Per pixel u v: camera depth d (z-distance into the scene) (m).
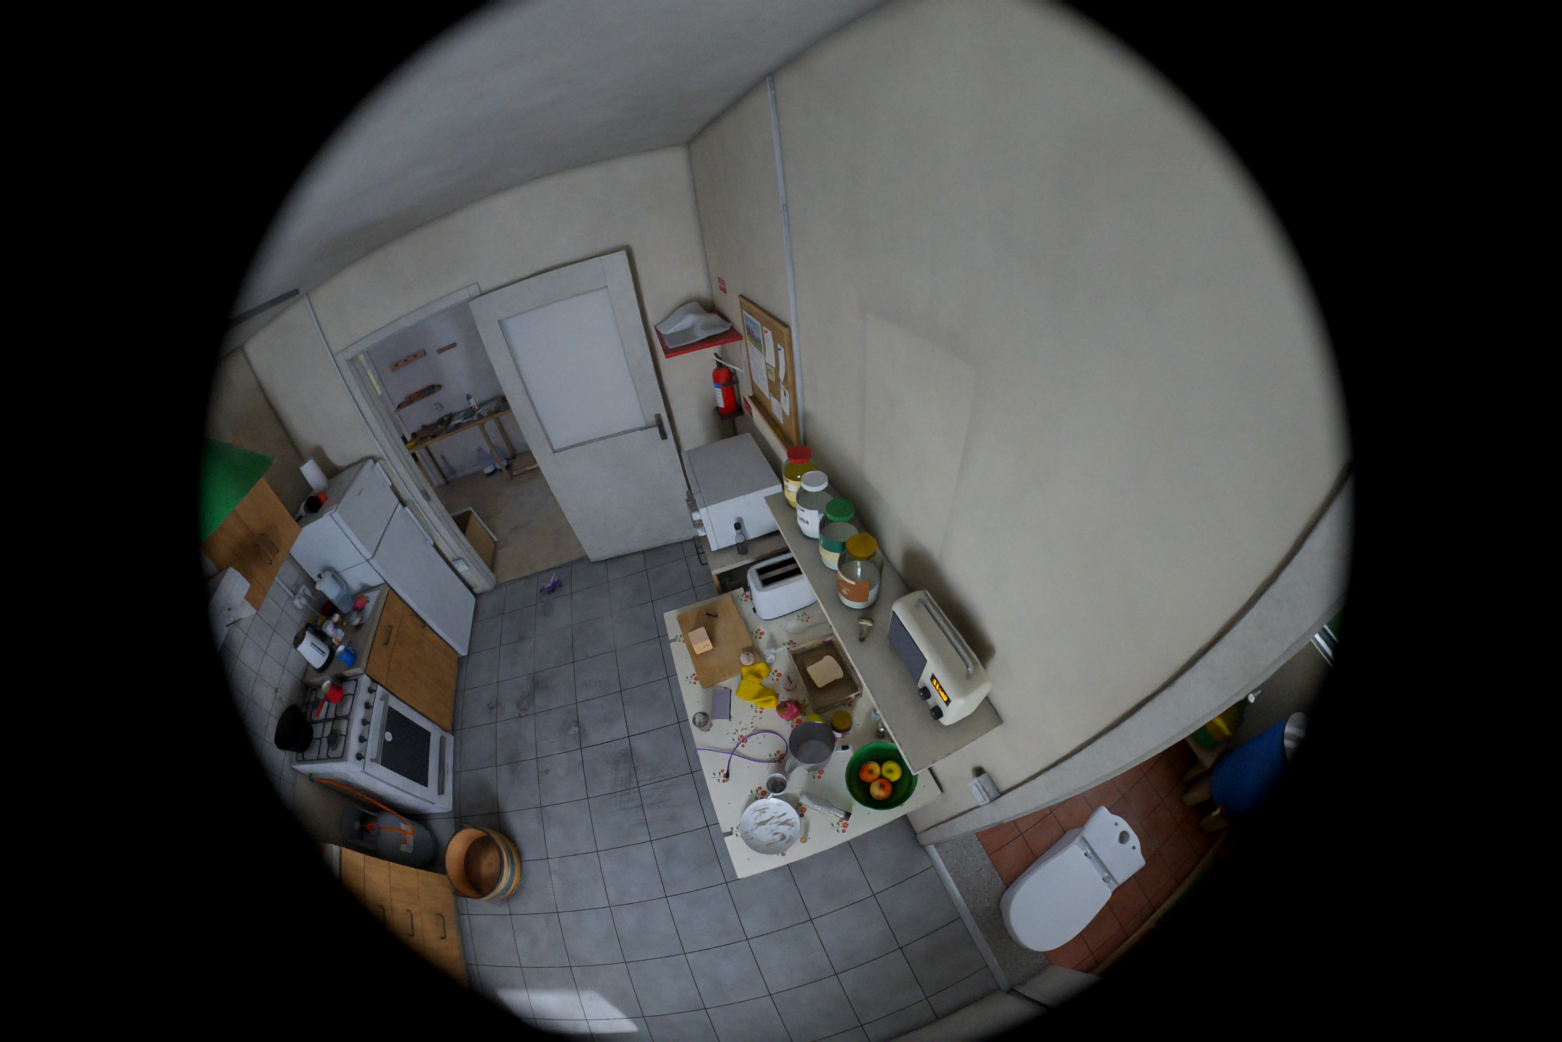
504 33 0.250
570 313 1.936
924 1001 0.888
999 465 0.584
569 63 0.422
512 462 4.354
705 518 1.725
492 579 2.906
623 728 2.065
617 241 1.871
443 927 0.940
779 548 1.847
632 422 2.442
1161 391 0.299
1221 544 0.265
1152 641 0.366
